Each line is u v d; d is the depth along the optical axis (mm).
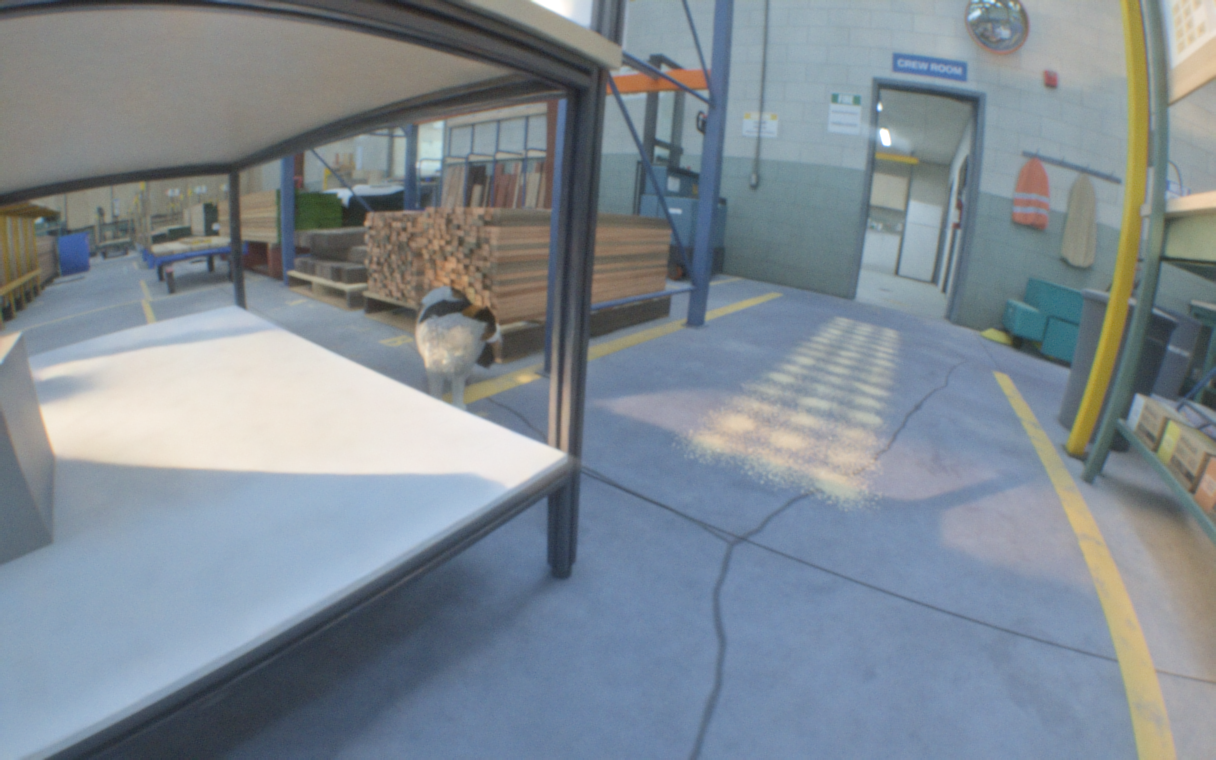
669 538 820
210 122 571
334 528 423
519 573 707
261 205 3034
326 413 659
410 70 478
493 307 1619
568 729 459
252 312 2158
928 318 3726
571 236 540
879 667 536
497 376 1521
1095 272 2694
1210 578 502
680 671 549
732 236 4652
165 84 336
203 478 452
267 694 415
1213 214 498
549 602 655
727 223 4645
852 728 449
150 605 266
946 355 2402
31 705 122
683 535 830
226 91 430
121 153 608
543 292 1771
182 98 405
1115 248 2520
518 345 1678
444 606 621
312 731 389
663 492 961
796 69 3791
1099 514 845
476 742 428
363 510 458
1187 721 247
